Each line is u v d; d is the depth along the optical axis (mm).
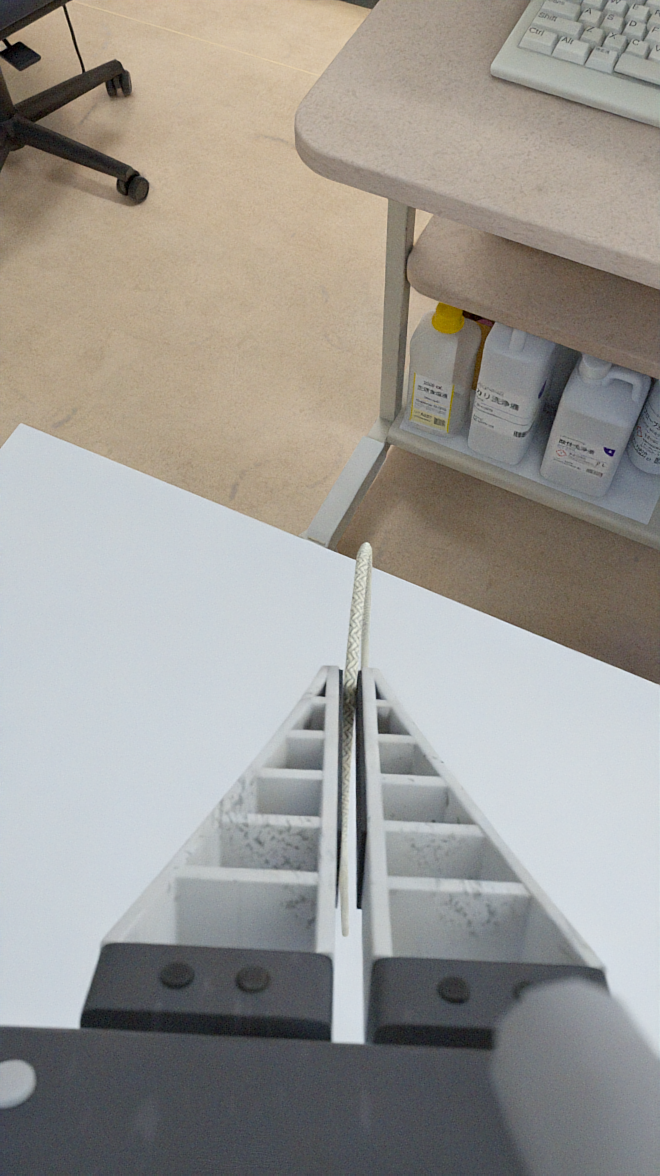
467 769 673
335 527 1476
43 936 628
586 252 742
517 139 785
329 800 178
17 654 721
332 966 140
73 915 634
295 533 1607
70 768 680
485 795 664
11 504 781
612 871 639
